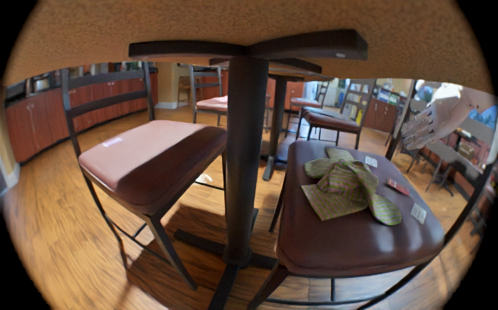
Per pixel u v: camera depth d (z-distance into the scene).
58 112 1.046
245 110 0.269
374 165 0.338
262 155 1.319
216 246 0.539
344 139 2.074
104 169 0.243
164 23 0.111
